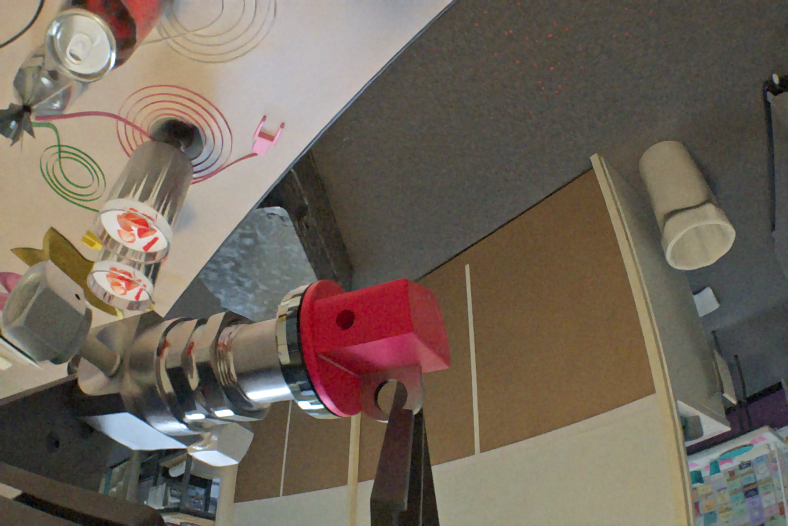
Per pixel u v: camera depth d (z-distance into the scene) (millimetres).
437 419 1691
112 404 103
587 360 1322
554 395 1359
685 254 1461
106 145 431
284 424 2548
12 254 580
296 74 380
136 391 105
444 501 1486
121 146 430
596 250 1458
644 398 1125
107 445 120
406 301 91
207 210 509
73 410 107
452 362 1761
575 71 1329
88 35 236
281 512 2201
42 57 311
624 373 1208
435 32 1258
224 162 455
